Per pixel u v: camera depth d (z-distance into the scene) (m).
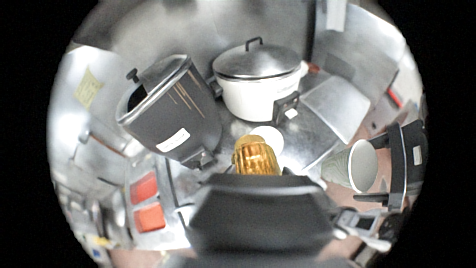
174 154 0.310
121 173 0.688
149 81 0.173
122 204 0.443
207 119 0.328
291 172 0.120
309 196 0.058
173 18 0.263
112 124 0.411
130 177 0.478
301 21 0.479
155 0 0.142
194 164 0.357
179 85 0.213
